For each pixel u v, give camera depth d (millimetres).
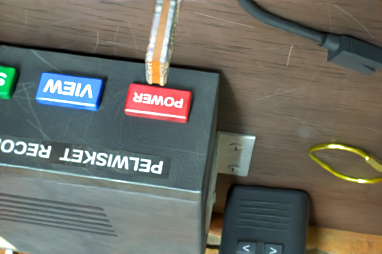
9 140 280
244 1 236
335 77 288
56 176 280
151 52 155
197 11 255
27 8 273
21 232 414
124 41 287
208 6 251
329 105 316
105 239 394
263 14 244
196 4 251
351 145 358
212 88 289
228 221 442
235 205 444
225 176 443
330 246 532
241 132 365
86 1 261
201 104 286
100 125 283
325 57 273
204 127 282
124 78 292
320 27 252
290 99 316
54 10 271
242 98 323
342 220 501
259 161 405
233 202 446
